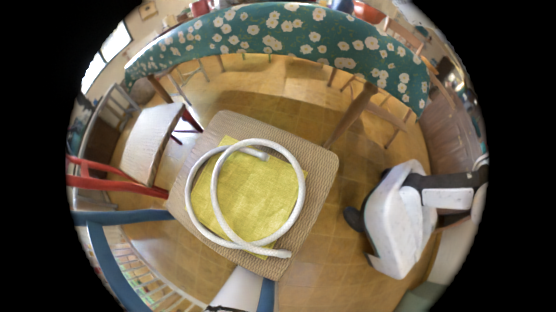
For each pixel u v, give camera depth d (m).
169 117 0.376
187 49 0.225
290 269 0.587
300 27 0.160
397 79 0.175
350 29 0.127
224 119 0.360
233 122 0.356
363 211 0.493
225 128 0.349
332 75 0.926
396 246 0.289
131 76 0.277
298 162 0.316
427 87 0.117
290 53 0.239
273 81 1.066
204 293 0.480
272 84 1.049
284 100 0.976
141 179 0.292
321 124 0.901
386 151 0.842
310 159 0.319
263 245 0.240
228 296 0.256
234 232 0.259
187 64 1.362
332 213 0.699
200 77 1.153
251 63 1.204
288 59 1.240
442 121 0.525
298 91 1.019
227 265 0.585
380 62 0.163
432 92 1.291
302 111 0.939
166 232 0.620
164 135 0.349
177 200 0.278
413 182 0.327
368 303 0.401
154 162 0.319
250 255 0.243
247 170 0.308
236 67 1.181
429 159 0.822
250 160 0.316
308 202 0.285
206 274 0.546
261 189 0.293
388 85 0.206
